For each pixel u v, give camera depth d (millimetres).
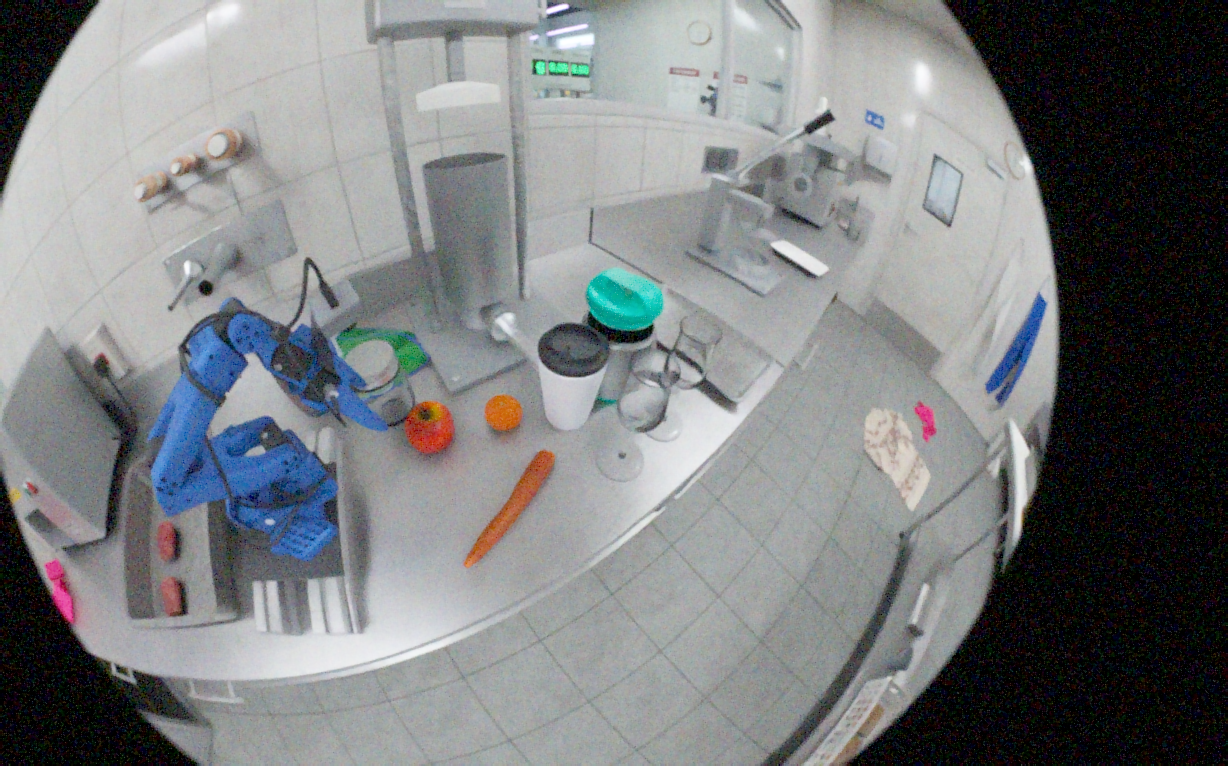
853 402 1348
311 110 392
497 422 422
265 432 232
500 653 743
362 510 346
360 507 348
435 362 531
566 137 682
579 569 826
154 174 243
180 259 368
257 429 230
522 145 466
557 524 337
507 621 837
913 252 1295
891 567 540
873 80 939
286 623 196
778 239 967
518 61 375
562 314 617
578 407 392
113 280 272
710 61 2262
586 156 740
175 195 309
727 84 873
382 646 218
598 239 903
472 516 347
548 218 772
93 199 172
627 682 619
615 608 848
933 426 924
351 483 374
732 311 629
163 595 148
